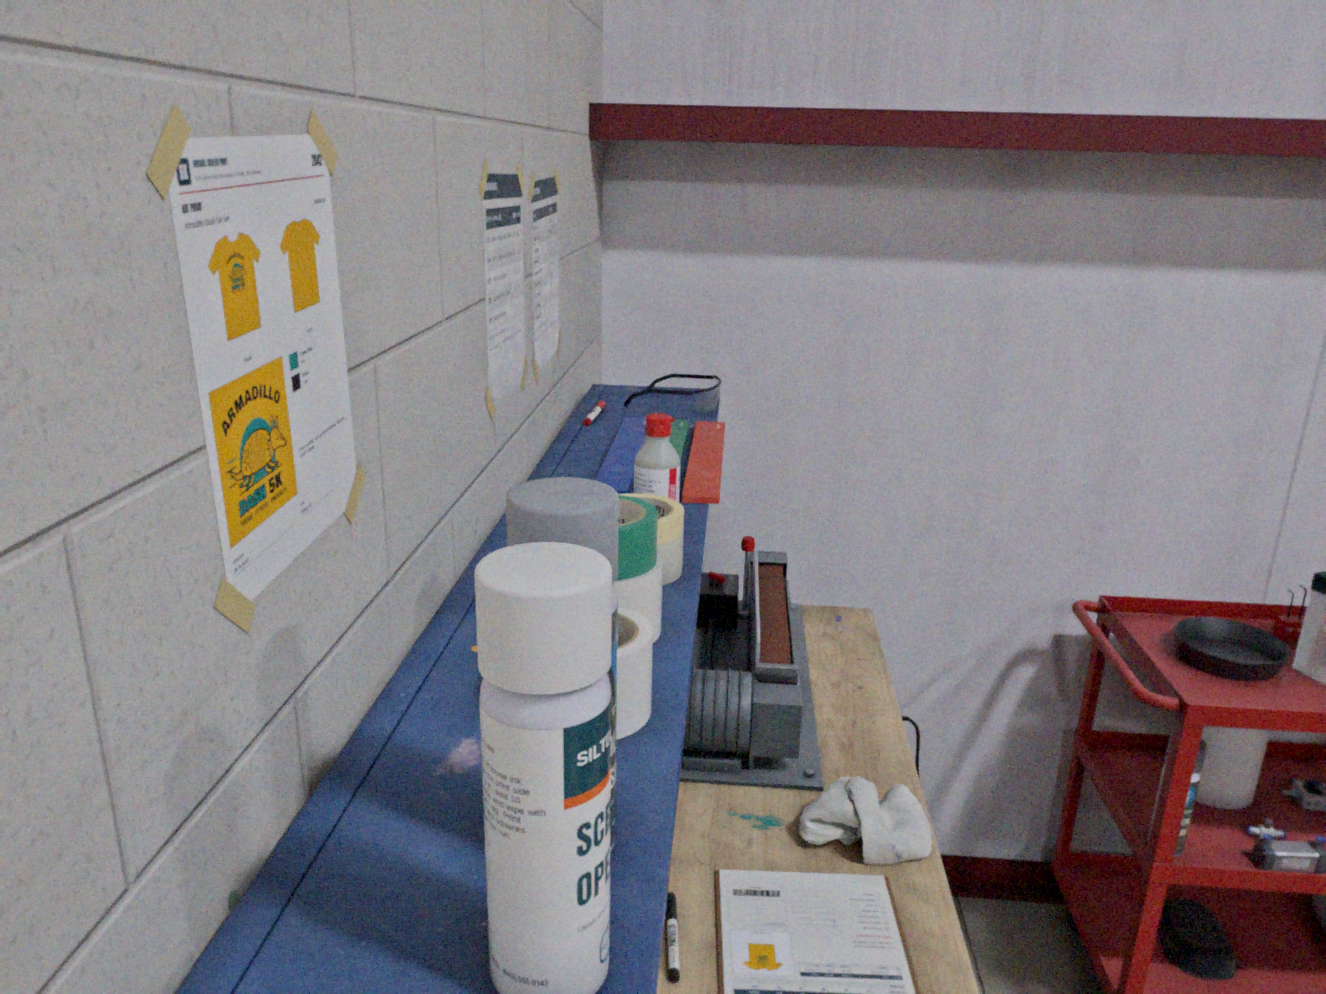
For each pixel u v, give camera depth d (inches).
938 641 95.53
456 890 24.46
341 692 31.68
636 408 71.96
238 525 24.44
